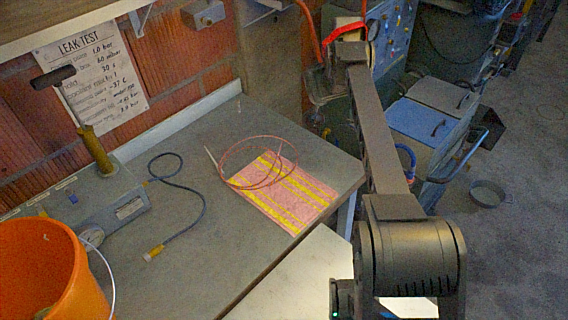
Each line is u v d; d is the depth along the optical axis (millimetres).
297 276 878
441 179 1387
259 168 1117
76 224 887
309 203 1018
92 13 711
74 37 912
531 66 2923
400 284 297
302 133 1220
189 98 1278
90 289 676
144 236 976
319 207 1007
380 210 327
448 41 1672
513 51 3081
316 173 1097
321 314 814
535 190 2100
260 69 1435
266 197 1040
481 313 1654
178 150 1193
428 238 300
